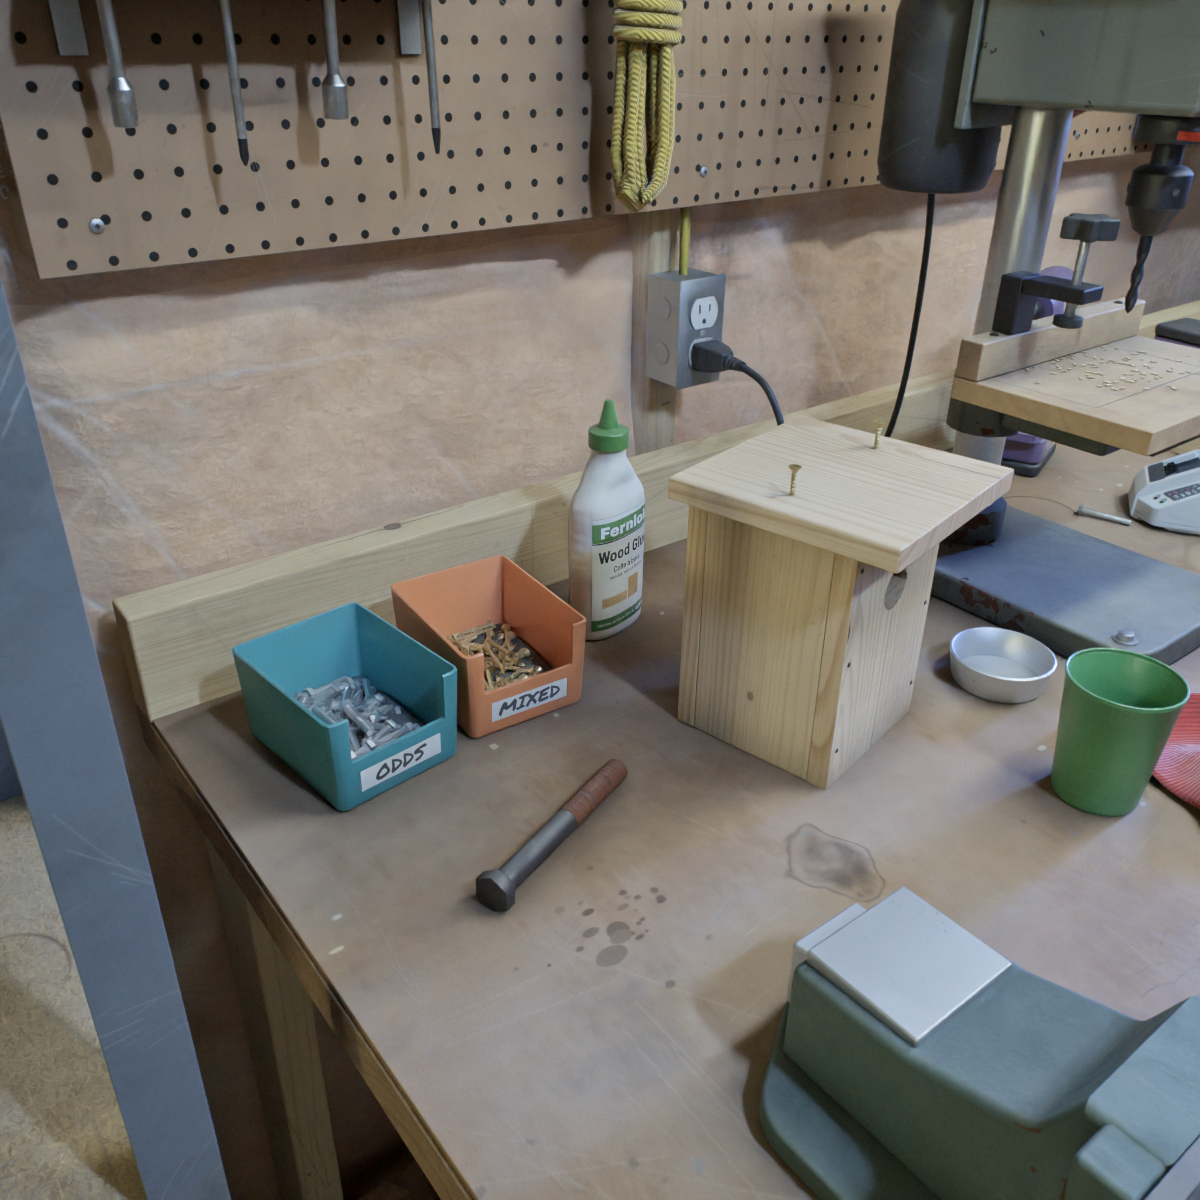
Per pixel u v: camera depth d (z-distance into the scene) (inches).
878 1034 18.50
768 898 25.63
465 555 36.79
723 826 27.90
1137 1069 15.76
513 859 25.67
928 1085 17.75
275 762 30.10
